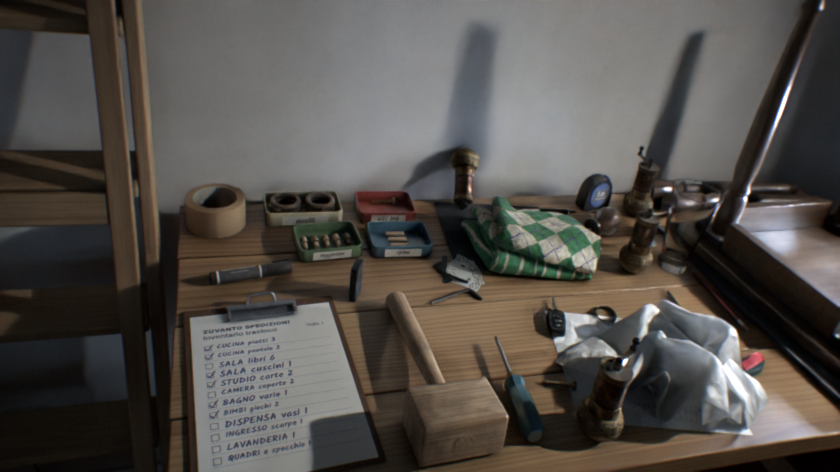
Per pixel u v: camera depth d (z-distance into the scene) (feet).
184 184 4.026
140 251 4.168
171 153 3.908
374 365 3.013
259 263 3.570
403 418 2.708
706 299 3.827
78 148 3.747
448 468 2.586
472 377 3.029
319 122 4.066
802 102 5.096
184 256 3.536
